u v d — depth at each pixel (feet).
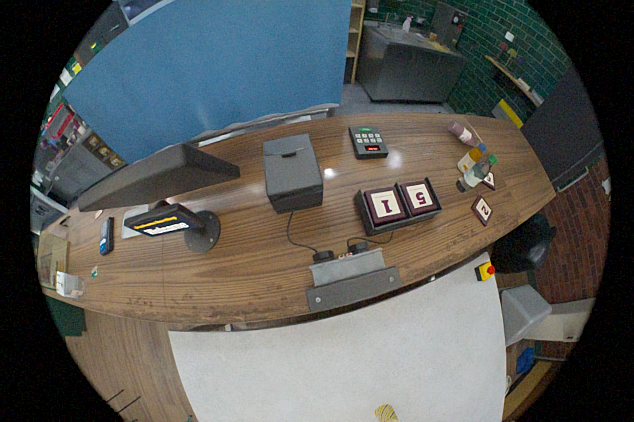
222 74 1.667
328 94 2.447
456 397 1.269
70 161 3.276
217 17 1.036
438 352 1.648
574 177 1.966
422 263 1.654
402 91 6.421
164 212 0.976
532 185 2.108
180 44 1.117
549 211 3.136
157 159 0.694
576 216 1.991
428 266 1.640
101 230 1.566
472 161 1.830
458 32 4.014
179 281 1.533
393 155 2.172
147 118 1.716
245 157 2.140
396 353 1.701
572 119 1.150
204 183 1.389
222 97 1.987
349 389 1.521
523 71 2.635
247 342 1.753
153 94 1.453
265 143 1.702
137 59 0.968
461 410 1.121
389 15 4.701
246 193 1.944
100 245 1.472
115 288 1.376
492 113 4.790
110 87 1.008
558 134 1.689
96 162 4.446
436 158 2.185
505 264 3.621
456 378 1.426
